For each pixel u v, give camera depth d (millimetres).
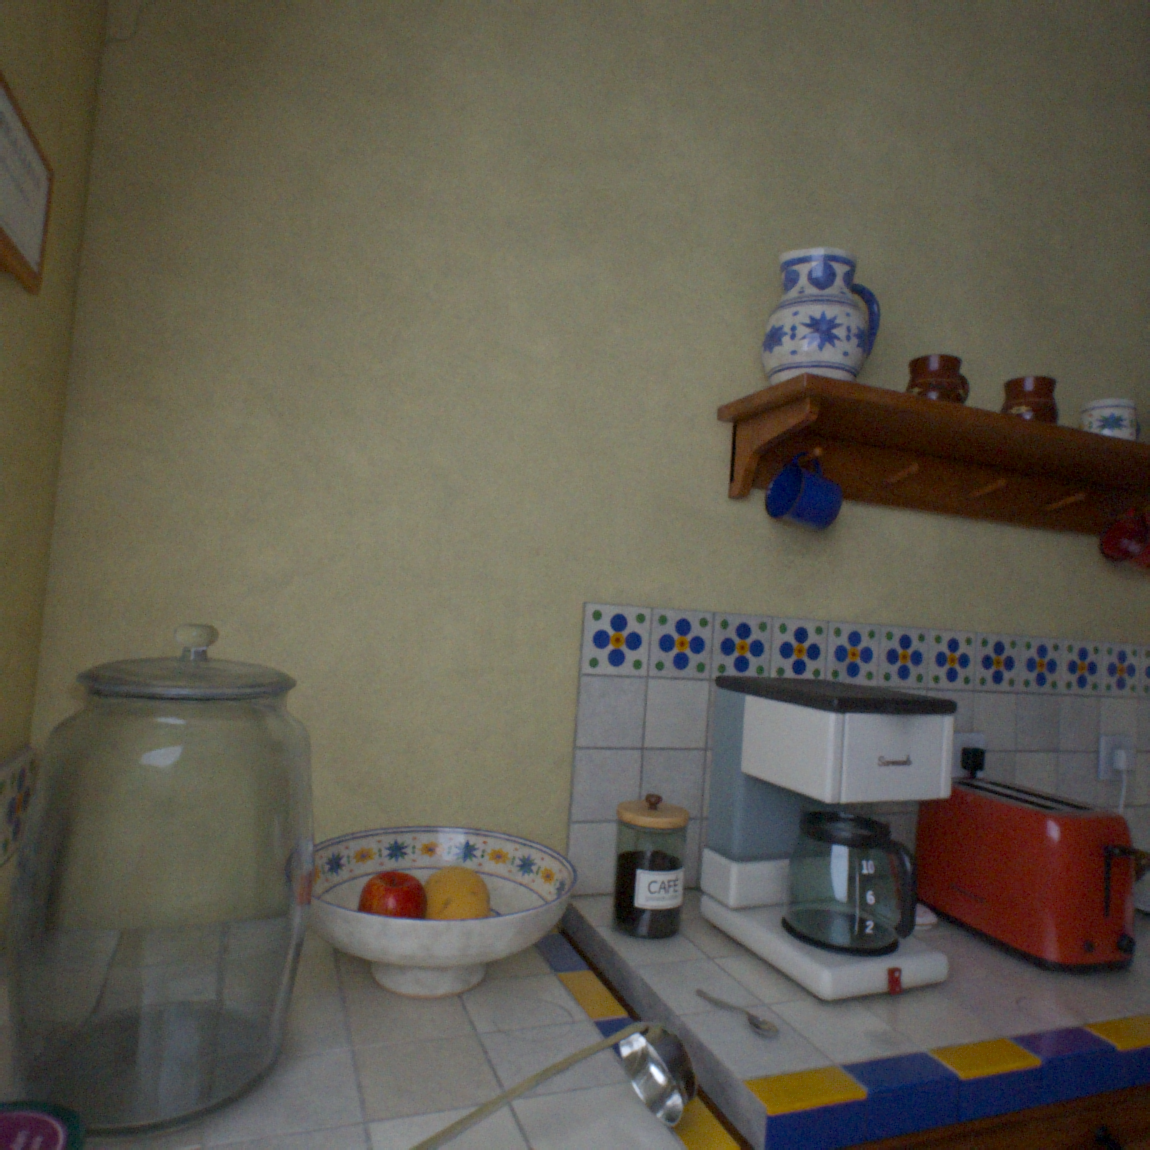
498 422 1119
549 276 1151
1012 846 1038
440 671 1082
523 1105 650
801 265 1142
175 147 980
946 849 1137
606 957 983
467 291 1107
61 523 928
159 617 963
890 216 1376
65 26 806
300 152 1032
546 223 1151
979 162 1452
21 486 800
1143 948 1091
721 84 1261
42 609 914
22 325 760
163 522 966
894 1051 776
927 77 1412
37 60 735
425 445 1081
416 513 1075
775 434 1139
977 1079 750
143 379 962
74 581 932
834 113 1338
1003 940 1035
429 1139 557
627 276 1195
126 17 964
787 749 935
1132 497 1549
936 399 1116
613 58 1194
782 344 1127
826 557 1313
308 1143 587
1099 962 989
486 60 1124
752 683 1009
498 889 971
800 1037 789
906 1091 720
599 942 1006
